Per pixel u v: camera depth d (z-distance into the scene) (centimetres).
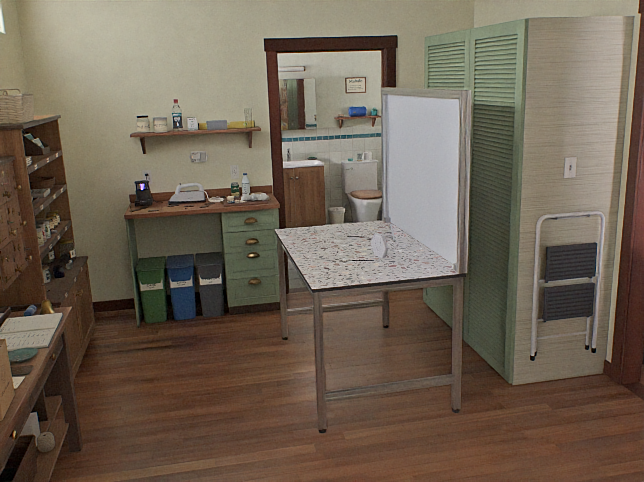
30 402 250.8
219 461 314.9
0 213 314.2
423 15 521.9
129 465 314.2
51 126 436.8
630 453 309.7
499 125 367.7
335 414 354.7
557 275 358.6
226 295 527.4
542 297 369.8
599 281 367.8
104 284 522.5
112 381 403.2
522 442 321.9
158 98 496.6
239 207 480.8
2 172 321.9
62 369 315.9
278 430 340.7
